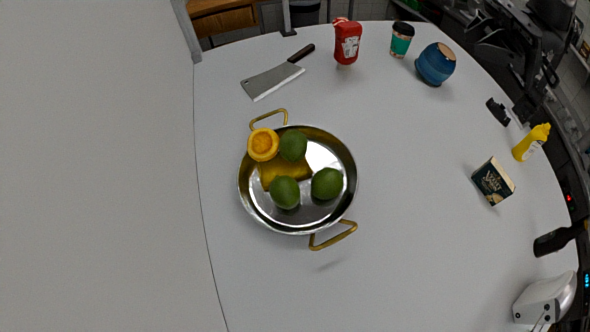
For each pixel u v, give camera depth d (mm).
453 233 389
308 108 580
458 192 431
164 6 459
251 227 443
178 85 518
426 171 466
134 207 225
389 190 454
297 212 449
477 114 541
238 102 614
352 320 339
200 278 339
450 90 595
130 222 208
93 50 168
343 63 614
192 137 551
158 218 277
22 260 52
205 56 768
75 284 97
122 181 214
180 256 302
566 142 474
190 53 724
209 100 632
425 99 576
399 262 380
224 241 432
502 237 356
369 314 340
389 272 374
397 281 363
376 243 405
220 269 405
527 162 436
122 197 206
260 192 476
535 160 434
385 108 564
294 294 374
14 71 51
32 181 80
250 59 718
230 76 679
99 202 163
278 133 518
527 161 438
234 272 401
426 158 482
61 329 59
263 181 467
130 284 167
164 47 443
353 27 504
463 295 319
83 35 143
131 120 261
